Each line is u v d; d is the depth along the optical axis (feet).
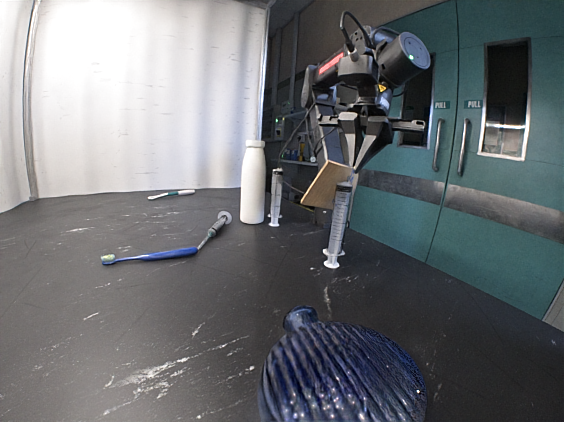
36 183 1.878
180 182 2.832
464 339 0.519
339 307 0.724
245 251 1.129
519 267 2.236
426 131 7.204
